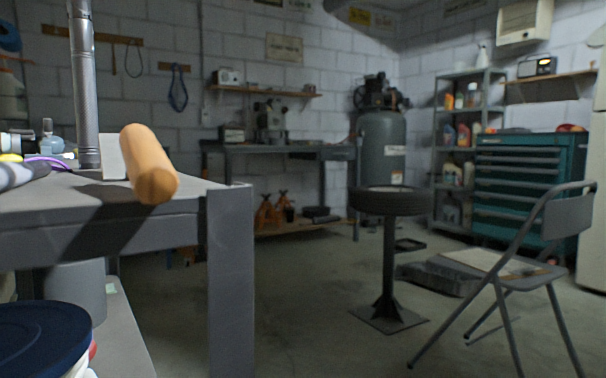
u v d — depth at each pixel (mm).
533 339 1789
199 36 3159
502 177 2883
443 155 3895
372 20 4077
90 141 486
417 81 4125
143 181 227
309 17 3677
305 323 1923
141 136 281
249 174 3517
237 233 279
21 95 2062
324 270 2698
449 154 3634
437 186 3623
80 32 469
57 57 2677
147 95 2999
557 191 1130
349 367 1555
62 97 2714
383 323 1911
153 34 2978
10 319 407
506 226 2879
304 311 2056
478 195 3059
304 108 3752
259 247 3271
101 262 825
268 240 3499
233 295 283
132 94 2944
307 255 3046
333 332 1835
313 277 2560
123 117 2928
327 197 4012
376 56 4156
